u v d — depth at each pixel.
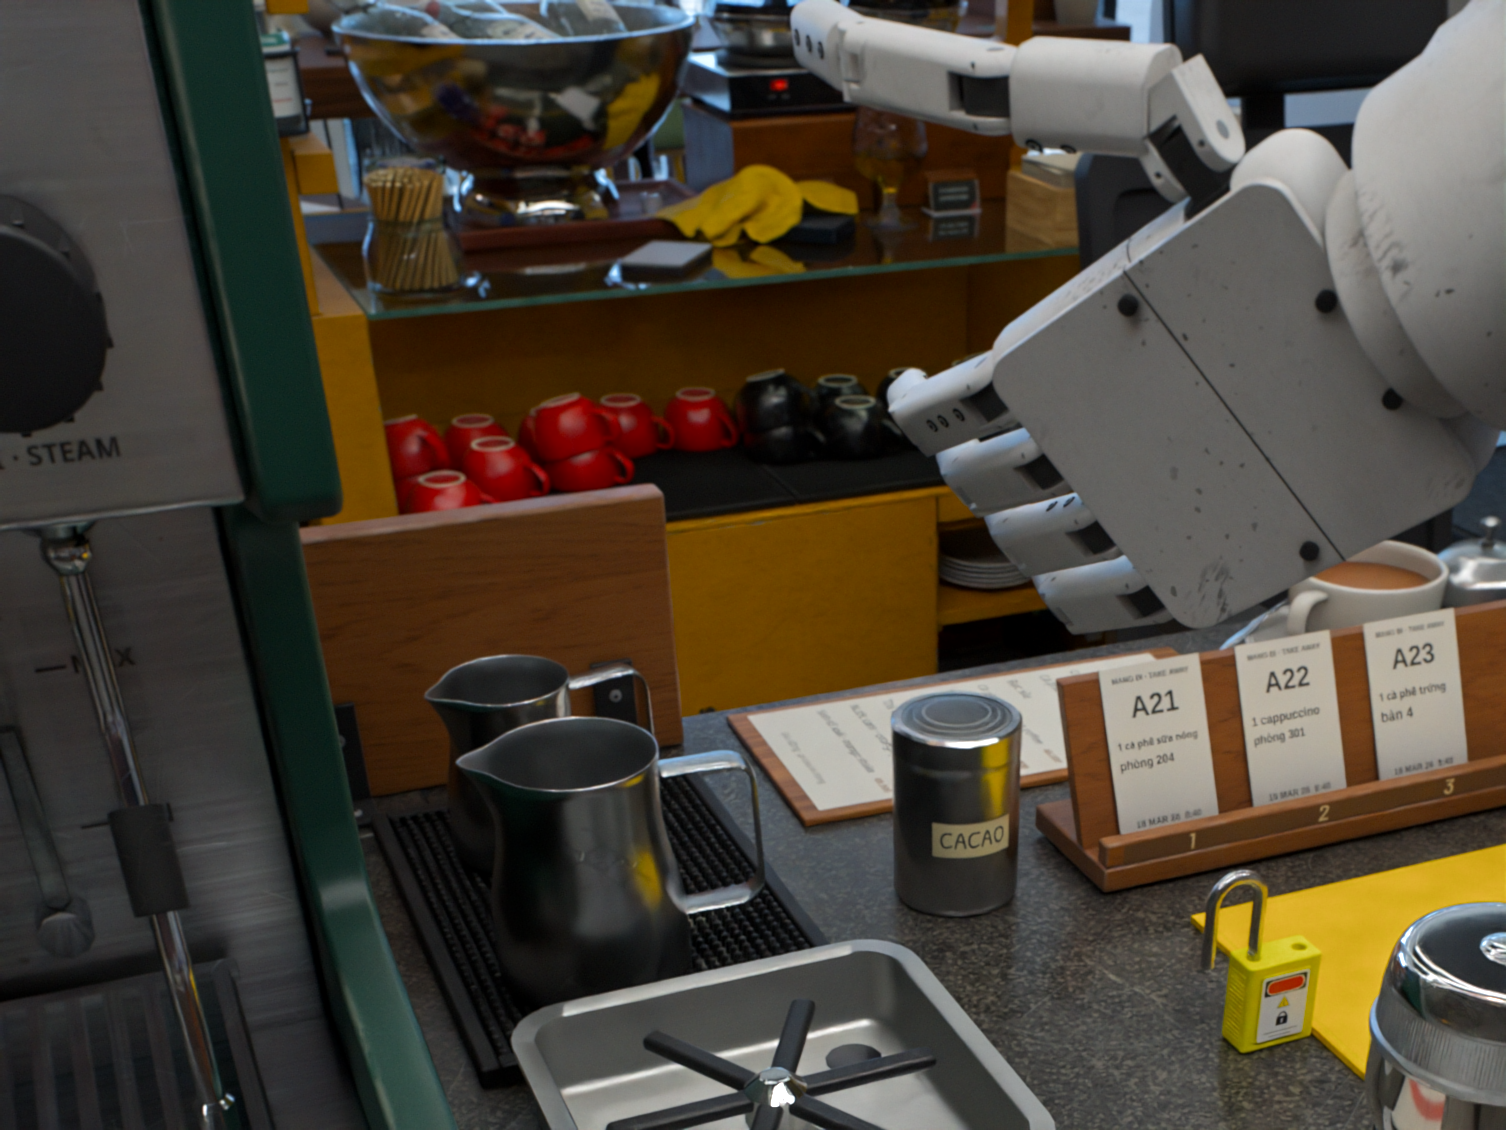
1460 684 1.056
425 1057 0.596
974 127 0.396
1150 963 0.933
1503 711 1.073
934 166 2.481
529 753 0.872
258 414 0.441
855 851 1.026
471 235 2.252
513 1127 0.821
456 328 2.581
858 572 2.420
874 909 0.975
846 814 1.053
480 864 0.977
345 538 0.990
